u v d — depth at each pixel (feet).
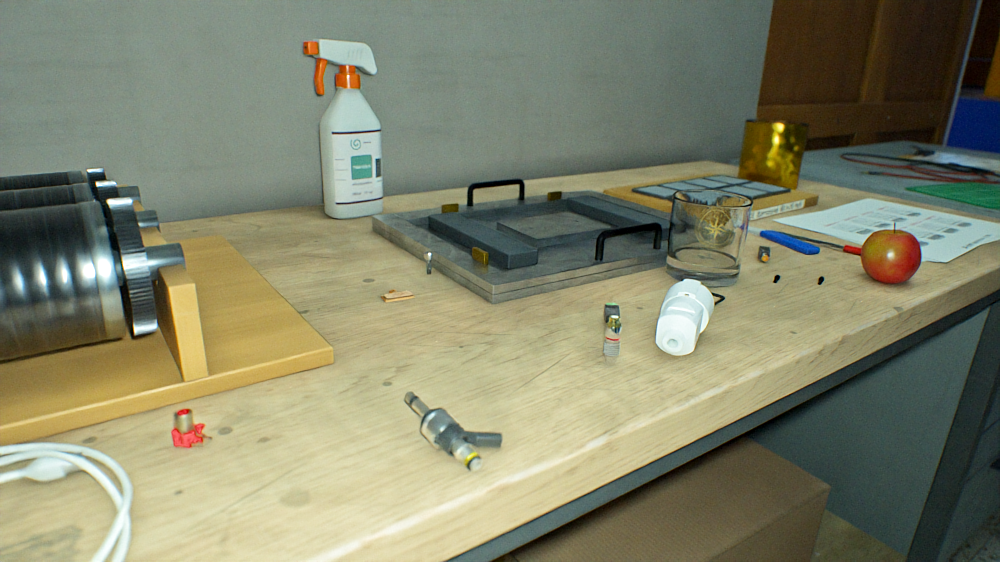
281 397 1.477
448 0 3.358
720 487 3.478
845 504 4.666
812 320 2.000
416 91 3.414
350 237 2.693
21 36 2.391
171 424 1.358
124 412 1.371
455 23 3.422
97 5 2.500
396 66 3.306
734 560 3.130
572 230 2.645
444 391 1.527
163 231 2.700
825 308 2.099
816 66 5.592
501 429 1.383
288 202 3.199
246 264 2.188
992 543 5.204
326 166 2.900
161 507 1.116
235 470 1.221
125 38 2.590
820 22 5.430
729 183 3.662
